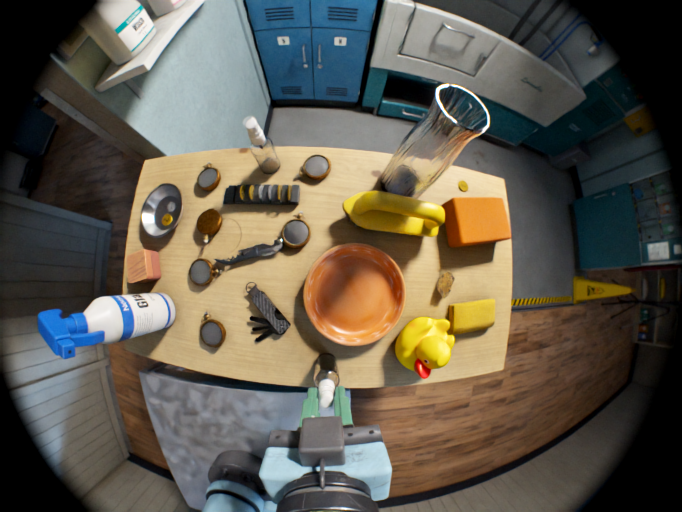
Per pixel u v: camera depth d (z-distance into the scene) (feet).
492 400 3.997
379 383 1.078
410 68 2.822
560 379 4.136
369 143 4.325
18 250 1.321
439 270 1.144
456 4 2.225
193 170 1.121
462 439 3.879
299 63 2.971
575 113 2.444
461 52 2.205
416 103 3.899
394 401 3.911
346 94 3.798
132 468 2.787
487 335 1.129
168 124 1.349
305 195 1.140
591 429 3.277
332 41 2.486
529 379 4.086
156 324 0.875
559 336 4.235
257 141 0.845
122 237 3.872
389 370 1.086
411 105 3.895
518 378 4.074
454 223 1.055
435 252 1.151
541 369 4.126
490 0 1.845
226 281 1.082
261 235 1.111
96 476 1.731
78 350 2.657
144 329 0.786
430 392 3.958
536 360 4.138
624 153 2.401
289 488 0.297
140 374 1.081
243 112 2.813
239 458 1.003
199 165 1.126
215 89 1.893
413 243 1.148
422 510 3.038
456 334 1.120
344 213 1.142
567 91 1.932
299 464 0.359
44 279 1.954
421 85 3.930
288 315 1.086
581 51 1.350
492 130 3.972
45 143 3.507
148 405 1.061
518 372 4.086
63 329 0.351
